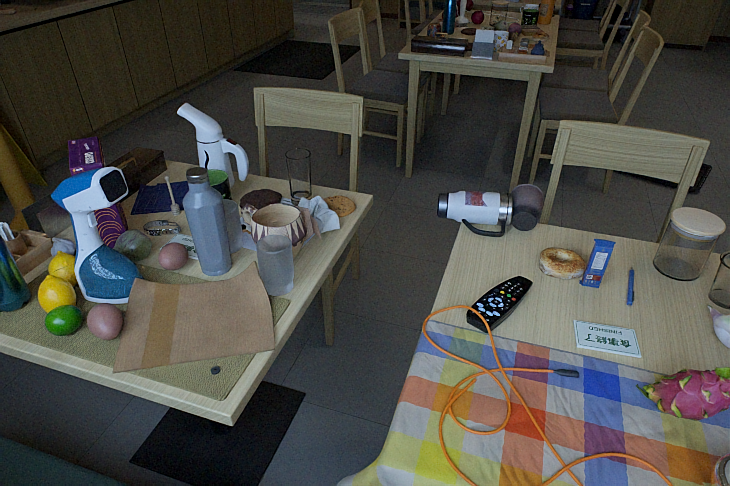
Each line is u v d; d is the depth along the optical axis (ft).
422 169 10.066
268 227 3.412
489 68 8.195
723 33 17.980
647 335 3.112
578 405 2.691
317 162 10.322
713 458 2.442
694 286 3.490
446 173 9.926
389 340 6.295
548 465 2.414
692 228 3.302
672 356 2.973
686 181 5.019
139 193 4.522
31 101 9.351
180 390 2.776
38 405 5.514
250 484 4.739
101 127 11.296
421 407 2.680
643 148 5.135
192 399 2.728
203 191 3.235
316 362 6.007
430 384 2.804
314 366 5.957
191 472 4.836
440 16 10.608
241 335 3.075
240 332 3.095
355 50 17.218
